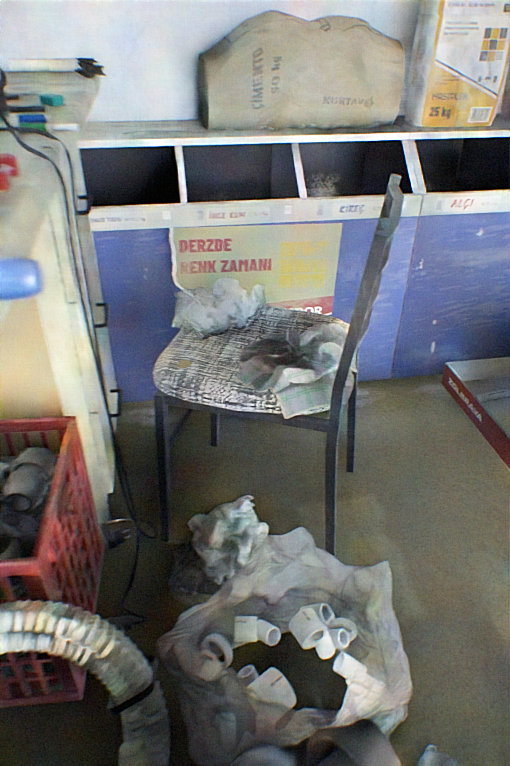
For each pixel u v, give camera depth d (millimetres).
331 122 1582
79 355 1137
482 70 1578
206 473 1536
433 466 1567
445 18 1506
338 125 1603
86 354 1139
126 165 1772
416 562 1298
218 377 1076
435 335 1820
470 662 1102
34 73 1539
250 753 595
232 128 1574
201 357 1136
